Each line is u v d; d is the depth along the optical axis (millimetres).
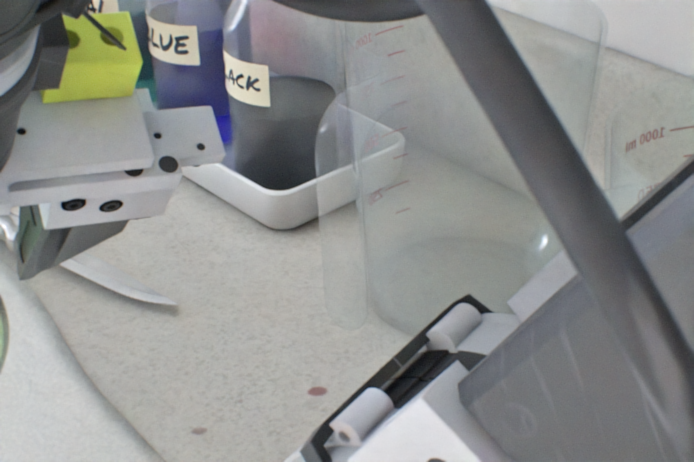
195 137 438
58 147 395
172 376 586
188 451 541
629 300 107
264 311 629
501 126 110
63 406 567
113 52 395
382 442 237
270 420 558
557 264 277
